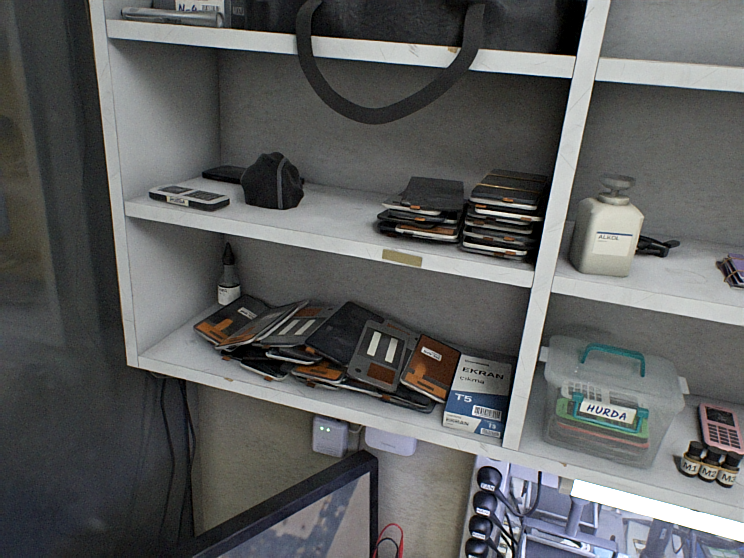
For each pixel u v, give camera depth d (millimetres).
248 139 924
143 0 722
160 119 791
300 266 975
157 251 837
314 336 803
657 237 769
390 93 831
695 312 582
